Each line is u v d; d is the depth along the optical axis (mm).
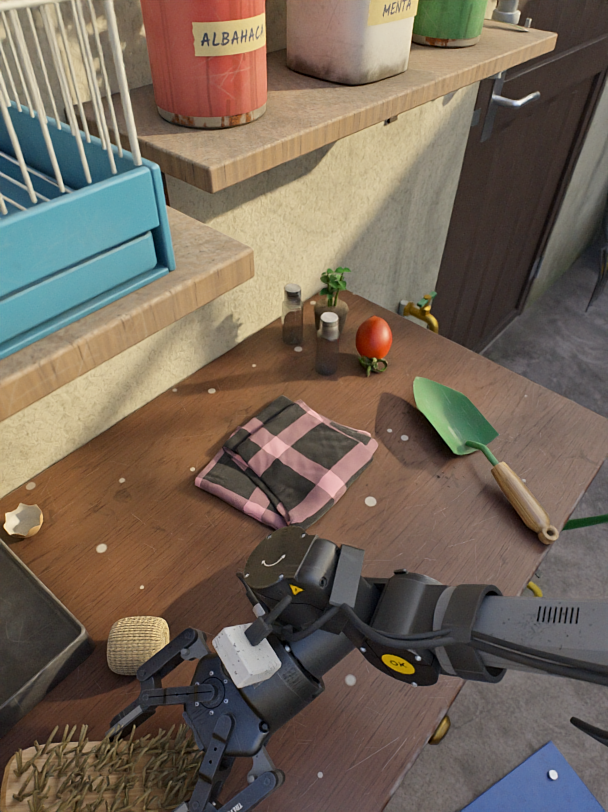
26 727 510
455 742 1217
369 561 639
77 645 529
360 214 1010
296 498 685
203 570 626
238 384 840
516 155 1487
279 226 852
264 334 925
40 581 564
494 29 790
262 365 871
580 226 2386
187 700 430
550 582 1490
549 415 809
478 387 848
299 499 683
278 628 402
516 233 1817
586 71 1542
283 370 864
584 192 2158
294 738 510
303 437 745
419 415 803
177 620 585
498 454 755
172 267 322
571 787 1150
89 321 290
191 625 582
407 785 1158
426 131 1043
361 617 403
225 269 335
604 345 2209
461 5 668
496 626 339
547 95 1411
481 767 1184
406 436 774
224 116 477
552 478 729
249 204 779
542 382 2047
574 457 755
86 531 657
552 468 740
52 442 716
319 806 474
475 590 355
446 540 660
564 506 698
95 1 497
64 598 599
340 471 700
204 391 827
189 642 456
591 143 1909
